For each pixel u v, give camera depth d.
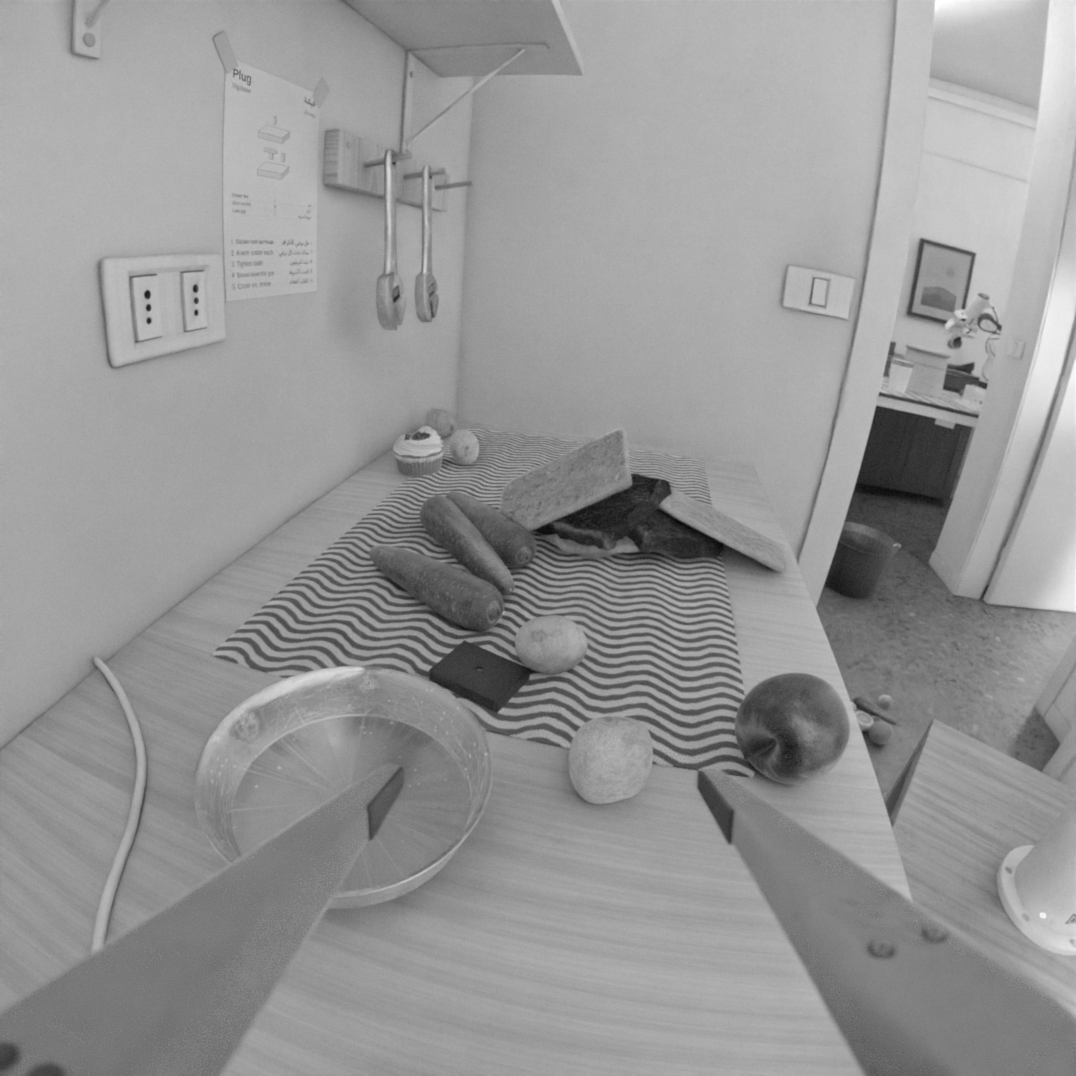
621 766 0.279
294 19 0.394
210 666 0.369
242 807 0.258
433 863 0.217
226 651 0.385
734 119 0.775
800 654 0.432
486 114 0.855
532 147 0.866
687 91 0.772
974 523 2.167
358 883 0.230
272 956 0.068
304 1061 0.162
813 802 0.297
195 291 0.385
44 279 0.260
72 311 0.287
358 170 0.547
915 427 3.193
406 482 0.704
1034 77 2.009
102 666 0.342
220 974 0.055
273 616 0.430
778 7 0.672
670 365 0.979
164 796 0.266
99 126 0.261
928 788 0.517
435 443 0.719
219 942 0.060
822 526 1.021
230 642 0.395
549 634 0.367
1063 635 1.971
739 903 0.240
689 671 0.408
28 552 0.286
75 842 0.226
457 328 1.019
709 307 0.920
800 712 0.286
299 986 0.190
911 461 3.287
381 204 0.650
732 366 0.953
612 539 0.501
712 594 0.510
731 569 0.558
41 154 0.230
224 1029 0.052
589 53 0.775
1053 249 1.606
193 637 0.396
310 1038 0.171
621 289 0.942
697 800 0.301
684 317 0.938
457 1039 0.179
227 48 0.335
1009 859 0.411
